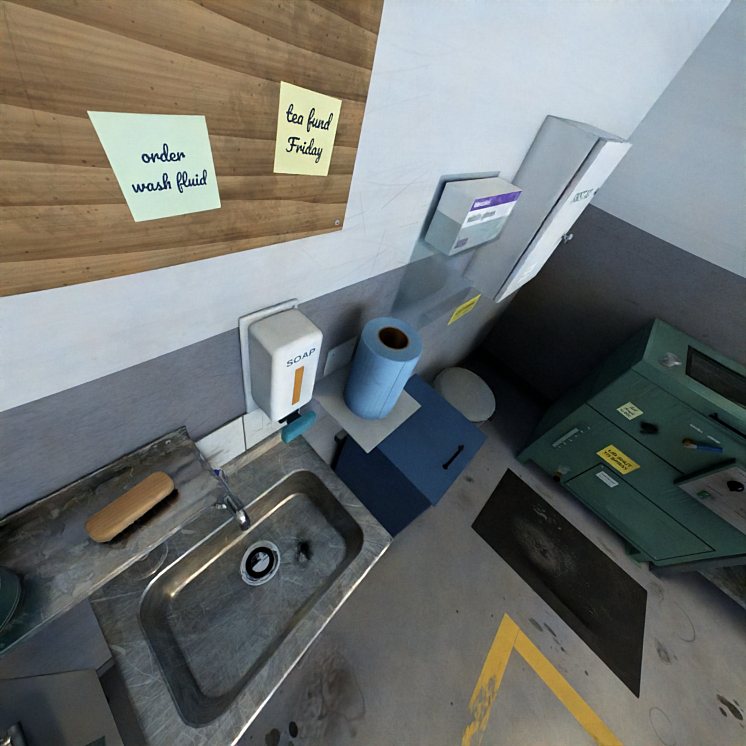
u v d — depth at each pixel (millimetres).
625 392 1437
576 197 836
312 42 279
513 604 1474
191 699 543
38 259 241
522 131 702
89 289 289
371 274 633
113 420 403
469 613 1401
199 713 524
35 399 320
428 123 469
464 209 589
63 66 196
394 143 445
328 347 703
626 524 1706
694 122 1405
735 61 1292
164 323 366
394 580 1404
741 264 1482
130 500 424
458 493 1771
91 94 209
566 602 1541
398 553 1482
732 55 1292
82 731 753
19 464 355
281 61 271
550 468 1880
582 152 722
